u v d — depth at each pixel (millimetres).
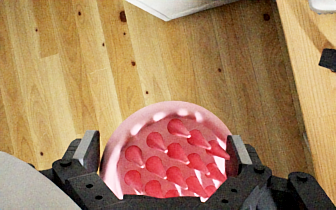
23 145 1646
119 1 1497
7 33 1639
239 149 194
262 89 1373
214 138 224
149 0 1150
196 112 212
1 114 1668
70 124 1580
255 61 1374
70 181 146
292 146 1355
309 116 528
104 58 1525
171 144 216
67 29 1562
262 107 1376
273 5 1348
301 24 524
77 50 1555
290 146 1357
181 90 1450
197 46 1426
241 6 1377
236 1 1381
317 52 521
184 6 1317
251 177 166
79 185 144
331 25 514
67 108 1580
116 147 201
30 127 1631
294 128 1351
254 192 149
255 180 163
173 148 211
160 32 1460
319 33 519
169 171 216
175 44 1447
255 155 197
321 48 519
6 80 1652
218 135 222
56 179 163
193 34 1428
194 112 212
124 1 1492
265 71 1367
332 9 471
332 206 147
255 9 1365
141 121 203
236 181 152
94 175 151
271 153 1376
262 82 1371
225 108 1411
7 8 1633
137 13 1480
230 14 1389
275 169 1375
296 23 526
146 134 211
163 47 1460
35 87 1615
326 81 520
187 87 1444
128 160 209
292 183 162
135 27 1485
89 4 1531
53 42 1582
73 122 1577
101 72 1532
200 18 1418
